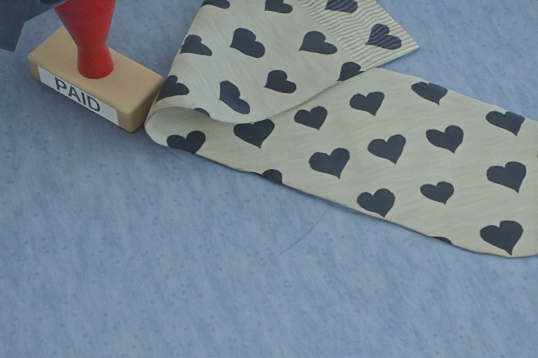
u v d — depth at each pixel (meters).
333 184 0.482
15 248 0.459
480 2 0.553
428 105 0.509
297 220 0.474
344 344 0.441
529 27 0.545
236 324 0.444
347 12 0.542
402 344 0.443
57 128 0.495
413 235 0.473
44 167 0.483
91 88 0.486
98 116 0.500
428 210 0.477
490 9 0.551
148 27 0.533
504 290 0.459
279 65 0.517
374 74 0.520
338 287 0.456
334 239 0.469
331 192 0.480
